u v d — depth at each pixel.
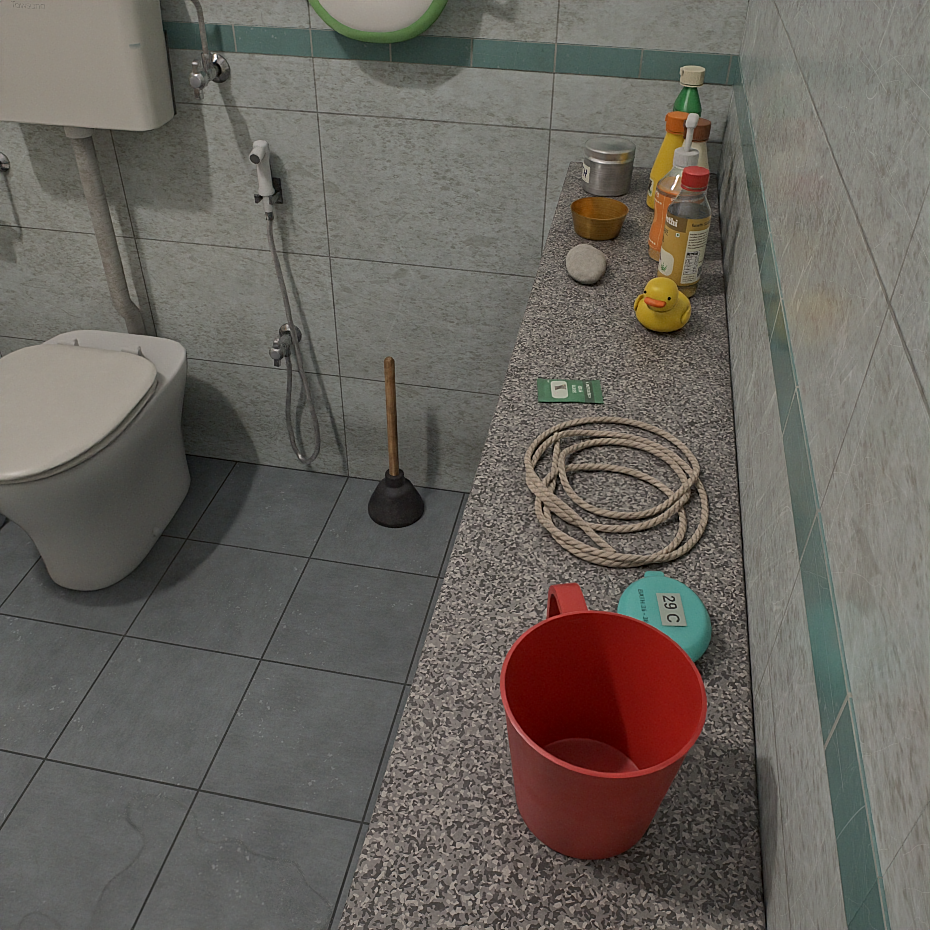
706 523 0.863
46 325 2.165
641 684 0.625
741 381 1.002
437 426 2.119
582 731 0.670
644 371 1.087
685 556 0.834
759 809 0.637
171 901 1.417
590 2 1.507
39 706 1.707
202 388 2.189
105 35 1.566
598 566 0.822
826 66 0.747
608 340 1.145
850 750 0.450
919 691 0.375
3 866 1.457
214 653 1.816
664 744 0.615
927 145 0.458
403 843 0.609
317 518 2.143
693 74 1.446
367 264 1.894
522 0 1.526
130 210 1.926
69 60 1.609
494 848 0.607
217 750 1.637
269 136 1.763
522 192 1.732
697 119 1.218
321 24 1.614
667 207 1.267
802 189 0.785
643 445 0.957
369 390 2.094
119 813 1.536
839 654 0.491
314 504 2.184
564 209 1.480
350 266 1.904
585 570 0.818
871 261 0.536
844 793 0.450
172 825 1.520
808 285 0.709
